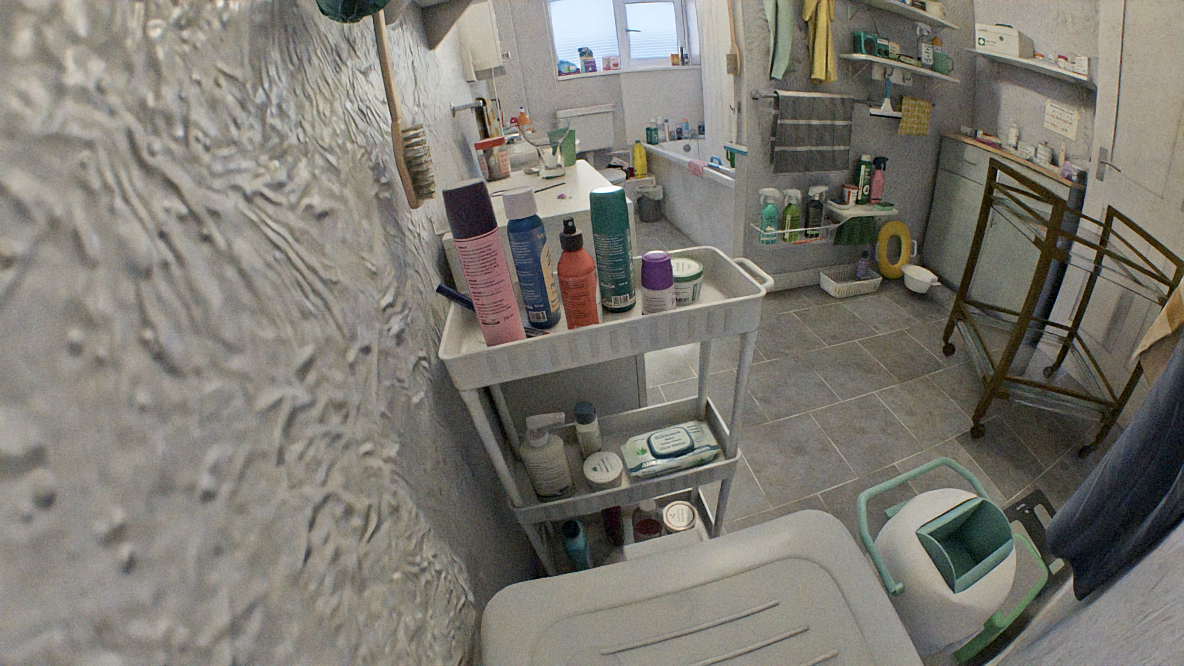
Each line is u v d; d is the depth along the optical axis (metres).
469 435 0.614
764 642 0.315
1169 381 0.171
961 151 1.392
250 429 0.170
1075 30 0.484
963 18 1.063
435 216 0.642
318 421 0.237
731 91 1.746
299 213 0.242
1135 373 0.555
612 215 0.482
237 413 0.162
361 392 0.306
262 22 0.165
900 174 1.641
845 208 1.594
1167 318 0.228
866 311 1.720
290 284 0.226
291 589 0.167
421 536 0.354
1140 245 0.575
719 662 0.310
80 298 0.070
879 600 0.318
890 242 1.887
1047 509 0.742
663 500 0.991
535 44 2.440
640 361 0.812
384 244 0.404
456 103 1.017
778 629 0.323
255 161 0.188
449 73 0.953
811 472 1.104
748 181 1.593
